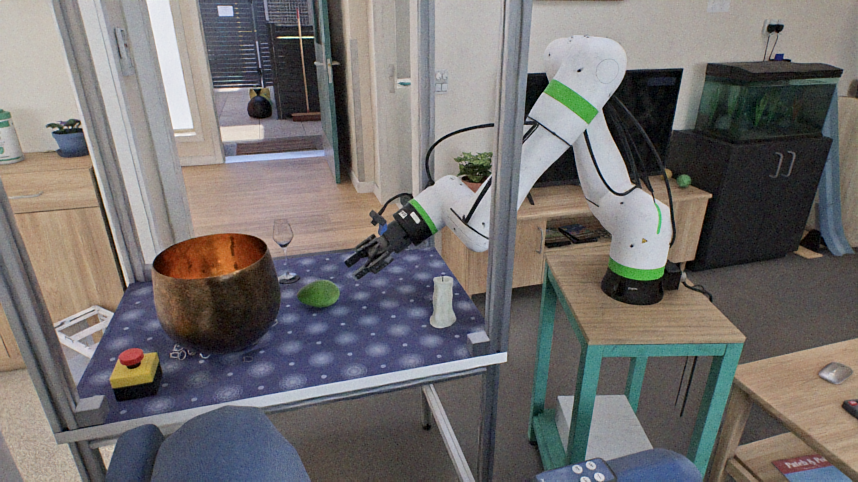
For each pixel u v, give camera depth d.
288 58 6.992
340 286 1.371
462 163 2.551
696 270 3.045
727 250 2.966
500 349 1.107
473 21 2.486
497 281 1.029
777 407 1.362
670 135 2.809
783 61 2.907
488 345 1.091
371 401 2.034
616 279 1.308
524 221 2.515
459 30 2.483
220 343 1.035
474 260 2.520
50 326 0.847
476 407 2.004
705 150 2.846
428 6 1.322
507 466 1.745
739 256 3.015
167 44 4.791
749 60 3.042
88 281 2.090
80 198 1.962
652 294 1.288
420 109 1.418
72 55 1.147
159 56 4.810
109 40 1.801
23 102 2.090
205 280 0.981
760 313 2.630
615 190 1.345
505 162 0.929
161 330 1.182
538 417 1.762
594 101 1.078
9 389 2.094
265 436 0.486
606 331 1.185
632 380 1.715
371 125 4.164
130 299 1.308
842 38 3.179
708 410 1.254
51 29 2.023
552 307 1.591
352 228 3.644
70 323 2.016
